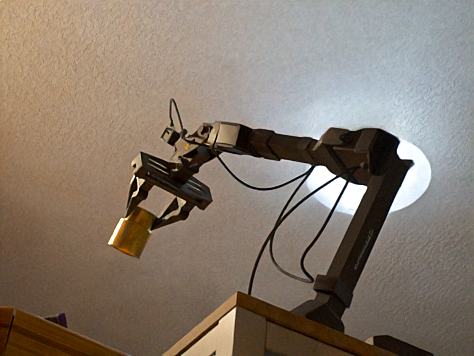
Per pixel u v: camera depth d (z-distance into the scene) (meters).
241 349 0.749
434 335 3.990
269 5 2.679
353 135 1.238
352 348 0.819
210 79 2.918
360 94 2.926
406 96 2.920
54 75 2.949
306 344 0.794
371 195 1.187
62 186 3.375
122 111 3.055
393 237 3.481
